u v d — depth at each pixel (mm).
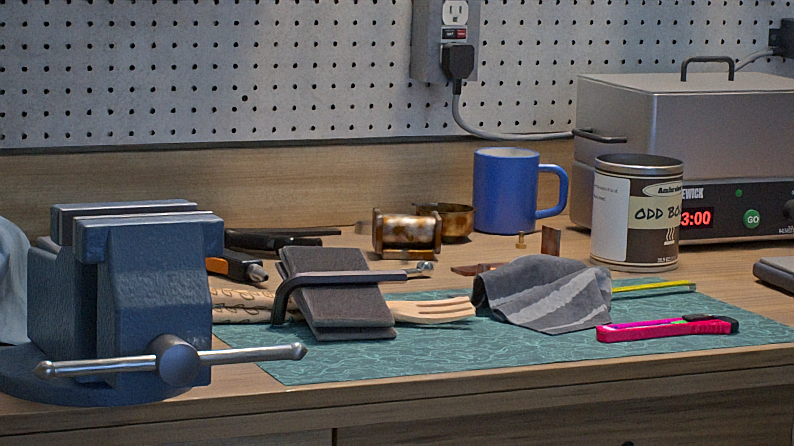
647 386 1869
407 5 2440
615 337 1916
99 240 1534
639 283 2191
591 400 1845
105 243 1536
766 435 1988
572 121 2569
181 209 1626
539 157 2452
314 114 2414
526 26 2515
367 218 2474
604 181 2254
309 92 2406
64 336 1646
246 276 2122
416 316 1942
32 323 1738
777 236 2428
